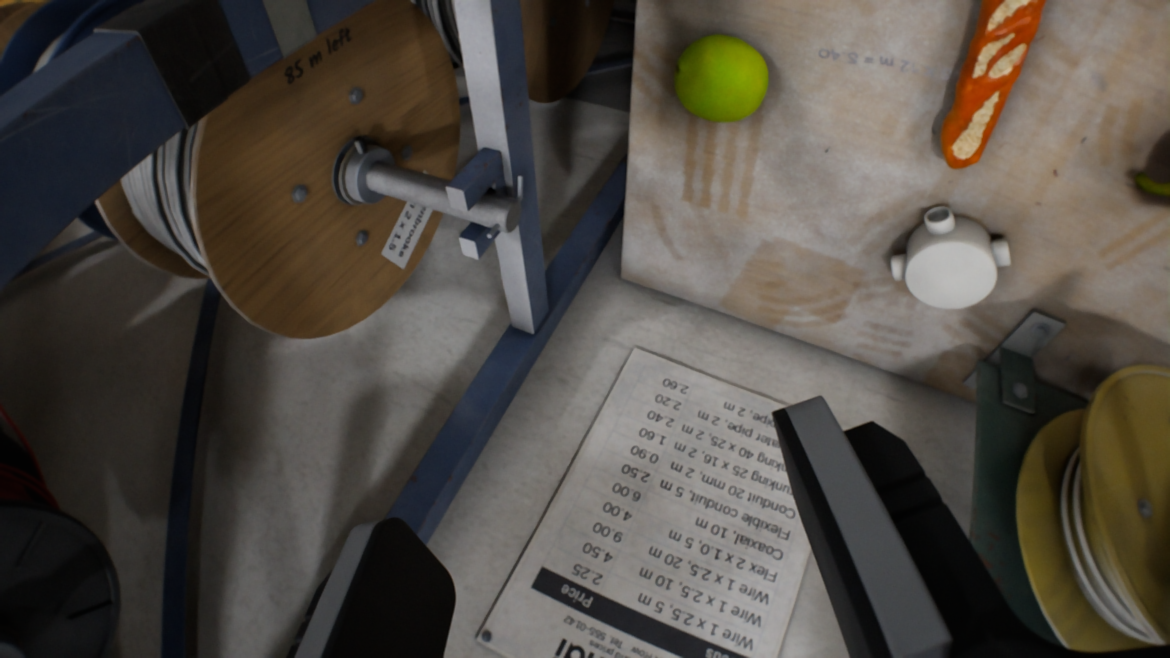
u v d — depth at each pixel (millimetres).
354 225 434
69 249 680
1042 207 361
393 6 377
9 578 198
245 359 599
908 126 373
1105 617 281
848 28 340
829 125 405
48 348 601
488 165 362
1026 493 350
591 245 630
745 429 548
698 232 558
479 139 370
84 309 646
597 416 559
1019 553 355
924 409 561
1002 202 377
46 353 596
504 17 300
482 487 513
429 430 550
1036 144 330
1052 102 302
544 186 788
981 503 384
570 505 500
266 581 444
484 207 370
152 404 556
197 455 520
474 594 450
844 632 53
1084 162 318
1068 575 307
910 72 342
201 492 494
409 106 444
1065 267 386
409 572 76
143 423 540
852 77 366
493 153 369
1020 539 329
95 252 721
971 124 325
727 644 420
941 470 515
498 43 306
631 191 554
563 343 618
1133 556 244
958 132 334
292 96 325
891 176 412
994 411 436
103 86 115
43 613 220
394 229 488
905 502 50
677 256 599
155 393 565
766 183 475
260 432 541
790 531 481
